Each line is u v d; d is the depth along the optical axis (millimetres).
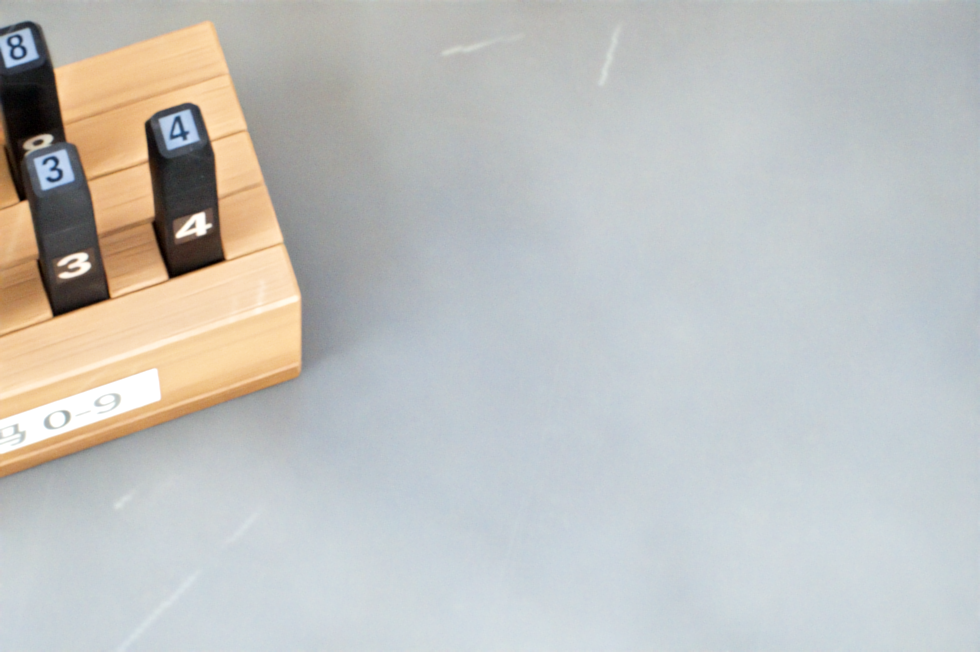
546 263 605
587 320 600
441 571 579
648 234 608
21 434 564
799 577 583
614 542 584
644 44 624
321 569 578
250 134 611
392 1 624
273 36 620
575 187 611
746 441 593
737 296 604
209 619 573
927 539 588
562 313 601
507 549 582
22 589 573
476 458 588
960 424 597
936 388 599
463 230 606
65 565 575
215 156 519
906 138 620
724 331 601
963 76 626
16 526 578
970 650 580
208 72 571
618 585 580
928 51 627
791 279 606
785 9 629
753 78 623
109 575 575
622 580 581
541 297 602
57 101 531
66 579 574
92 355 549
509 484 587
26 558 575
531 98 618
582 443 591
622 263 606
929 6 631
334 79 617
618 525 585
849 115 621
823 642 579
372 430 589
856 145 618
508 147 614
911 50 627
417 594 577
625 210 610
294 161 610
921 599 583
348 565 579
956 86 625
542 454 589
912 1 632
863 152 618
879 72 625
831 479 591
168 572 576
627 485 588
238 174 564
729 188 613
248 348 568
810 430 595
